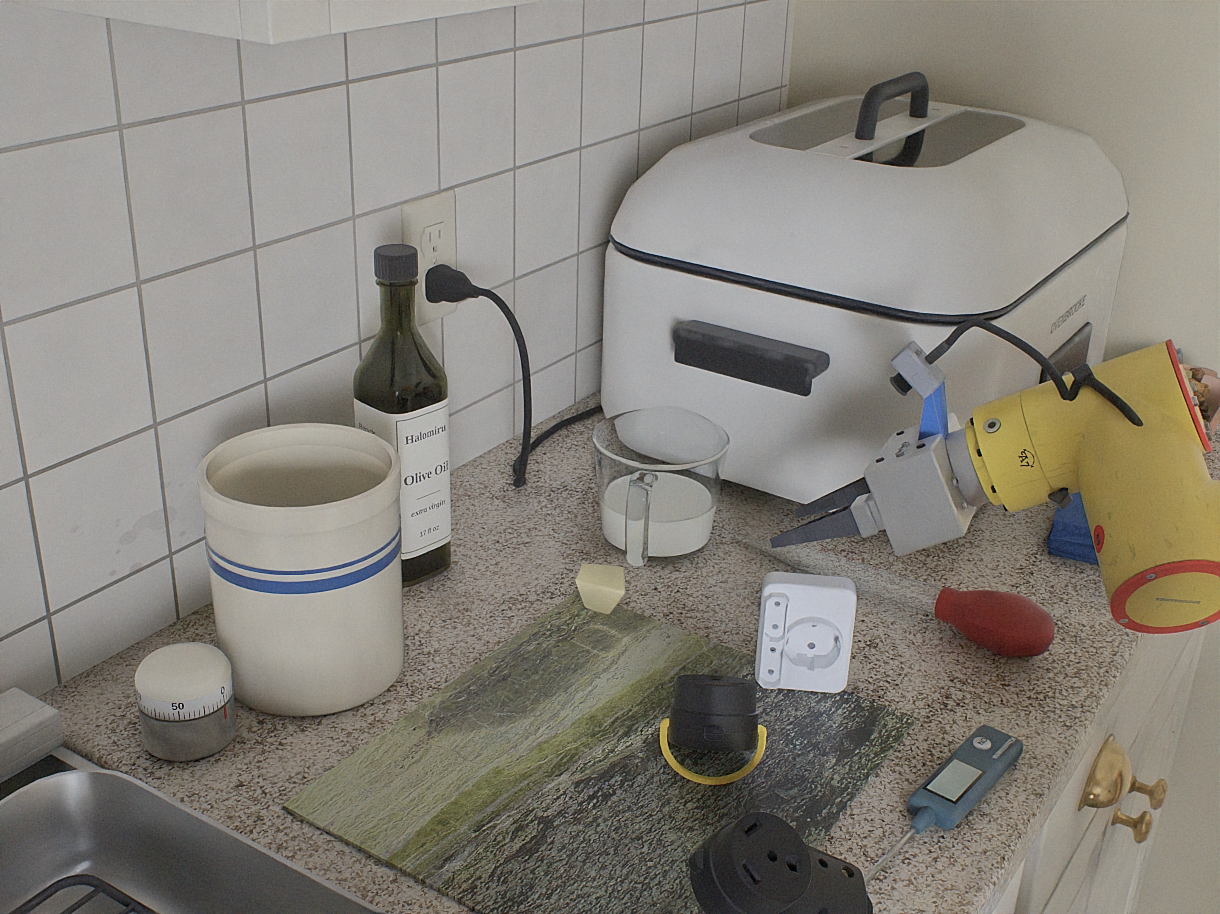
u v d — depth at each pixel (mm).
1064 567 1207
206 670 921
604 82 1387
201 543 1087
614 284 1289
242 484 1012
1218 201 1511
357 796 899
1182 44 1478
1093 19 1519
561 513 1268
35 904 767
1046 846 1057
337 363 1165
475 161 1248
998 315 1138
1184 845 1799
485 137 1251
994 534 1258
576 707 994
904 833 889
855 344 1160
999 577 1188
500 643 1072
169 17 650
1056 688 1041
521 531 1235
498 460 1364
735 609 1128
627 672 1036
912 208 1140
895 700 1020
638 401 1307
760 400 1231
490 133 1256
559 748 951
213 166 999
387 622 987
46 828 797
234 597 947
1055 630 1114
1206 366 1578
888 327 1139
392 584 984
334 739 958
